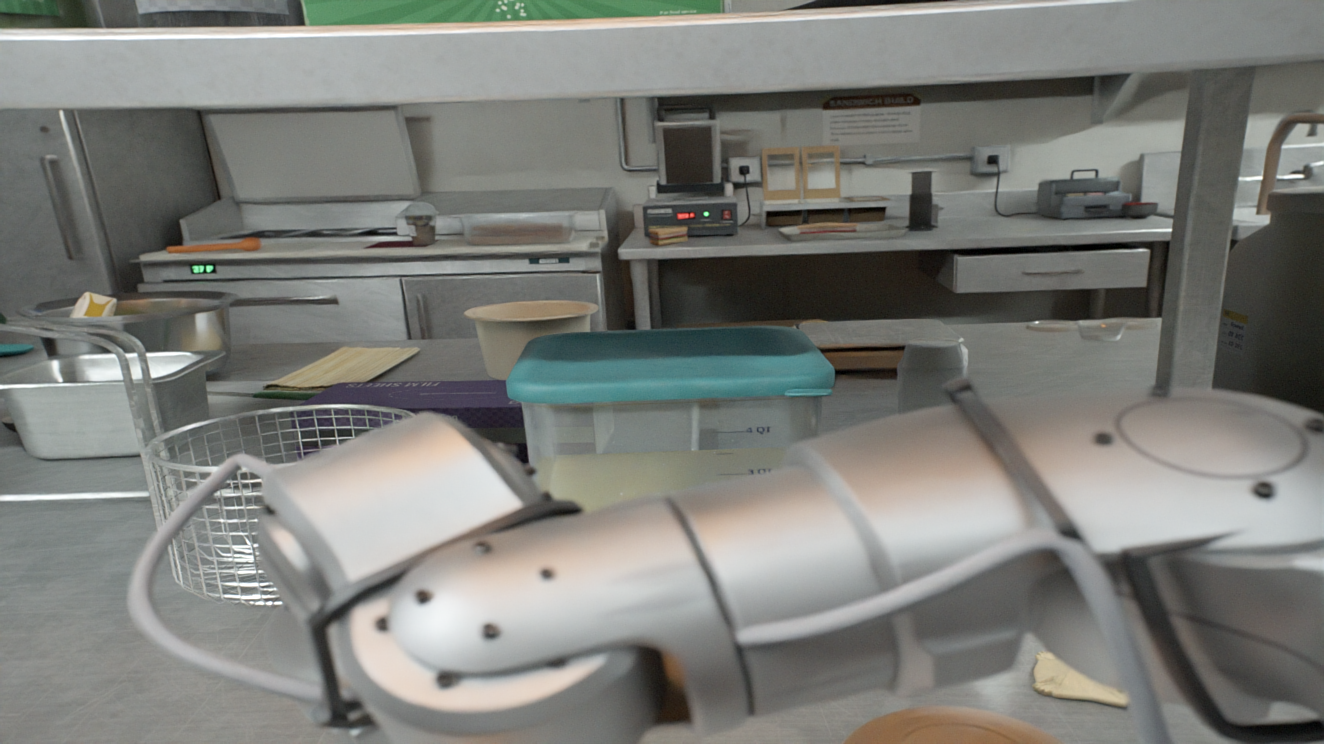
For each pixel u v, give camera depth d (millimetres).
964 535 205
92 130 3077
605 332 819
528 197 3555
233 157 3614
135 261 3085
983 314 3853
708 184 3567
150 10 620
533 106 3667
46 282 3105
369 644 205
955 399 249
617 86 525
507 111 3675
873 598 197
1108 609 196
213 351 1198
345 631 210
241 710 600
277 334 3142
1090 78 3589
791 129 3666
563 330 1363
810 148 3621
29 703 622
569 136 3695
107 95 534
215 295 1542
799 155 3692
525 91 527
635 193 3750
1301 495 205
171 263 3138
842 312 3866
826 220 3533
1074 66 516
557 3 581
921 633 205
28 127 2968
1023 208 3686
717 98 3640
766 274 3829
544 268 3107
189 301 1554
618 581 203
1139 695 201
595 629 199
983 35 513
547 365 715
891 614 196
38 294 3117
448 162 3737
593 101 3656
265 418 1241
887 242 3009
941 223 3468
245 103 534
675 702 241
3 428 1240
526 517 224
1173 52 513
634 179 3735
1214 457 212
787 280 3833
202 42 525
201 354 1189
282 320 3128
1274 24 509
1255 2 506
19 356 1677
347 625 211
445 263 3112
